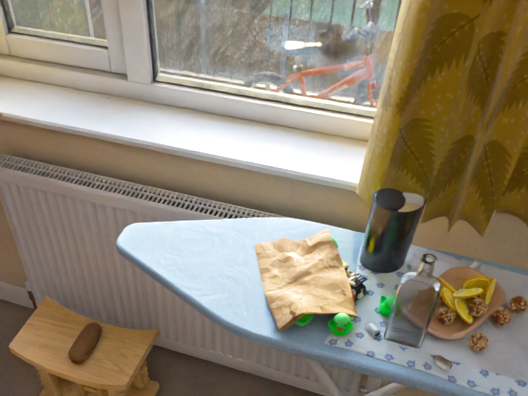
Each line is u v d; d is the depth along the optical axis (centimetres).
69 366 200.8
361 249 135.6
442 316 122.8
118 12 165.4
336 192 160.4
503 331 123.1
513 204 141.7
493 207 133.6
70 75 183.4
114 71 179.1
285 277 134.4
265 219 148.1
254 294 132.8
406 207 155.7
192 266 139.1
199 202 174.4
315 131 165.9
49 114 178.3
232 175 169.3
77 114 177.6
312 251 137.4
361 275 130.0
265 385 225.7
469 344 119.1
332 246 134.5
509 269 134.0
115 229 188.9
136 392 222.0
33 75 188.6
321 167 156.5
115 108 178.7
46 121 176.1
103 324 211.5
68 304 227.3
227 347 209.1
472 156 127.9
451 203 140.9
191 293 133.8
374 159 139.2
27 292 237.3
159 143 166.5
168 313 208.1
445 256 137.2
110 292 213.0
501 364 118.1
